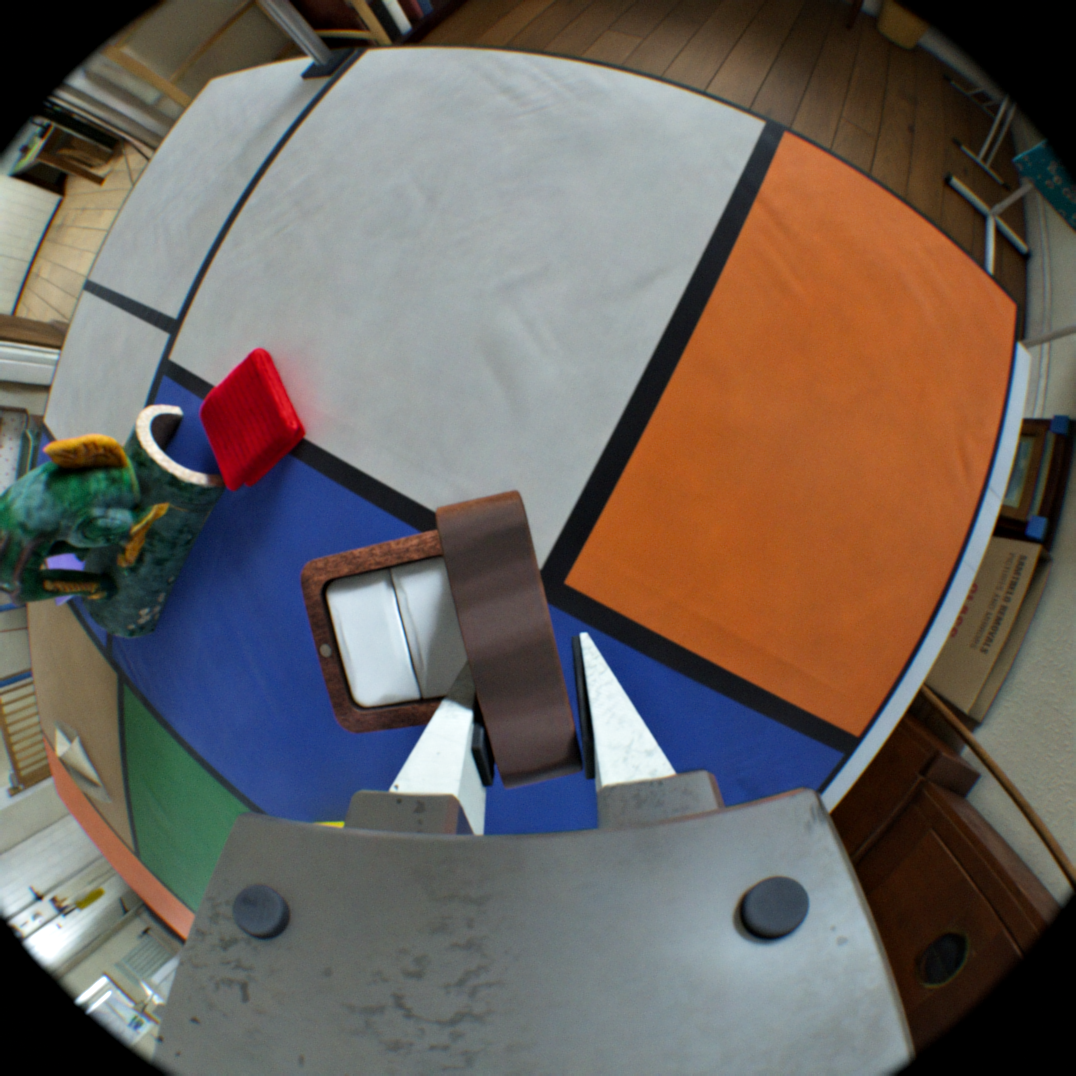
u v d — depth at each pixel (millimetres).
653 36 908
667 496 336
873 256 280
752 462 322
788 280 300
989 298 252
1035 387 737
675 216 311
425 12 928
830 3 659
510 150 326
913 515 299
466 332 350
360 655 141
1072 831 229
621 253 323
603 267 326
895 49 649
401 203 348
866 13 613
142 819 538
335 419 377
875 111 789
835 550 315
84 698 529
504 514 84
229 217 384
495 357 348
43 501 232
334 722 408
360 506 379
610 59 955
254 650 418
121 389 435
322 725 411
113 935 1576
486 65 316
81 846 1381
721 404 322
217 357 397
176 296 406
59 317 1548
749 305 309
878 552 308
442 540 83
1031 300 734
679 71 923
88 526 279
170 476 344
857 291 288
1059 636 504
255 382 352
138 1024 910
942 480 289
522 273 338
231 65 692
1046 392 693
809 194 284
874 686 316
